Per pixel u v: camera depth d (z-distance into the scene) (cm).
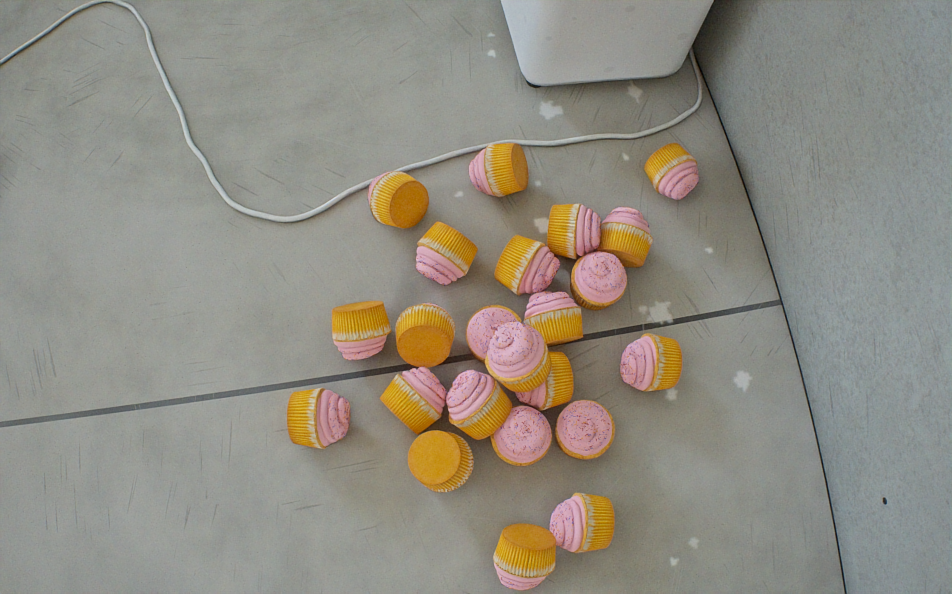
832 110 64.1
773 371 79.6
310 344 78.0
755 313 81.7
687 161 80.8
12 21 91.2
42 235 80.4
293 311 79.1
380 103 87.9
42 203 81.7
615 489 74.7
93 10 91.8
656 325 80.6
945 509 53.2
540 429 71.0
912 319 57.0
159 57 89.2
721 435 77.0
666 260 83.2
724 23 82.0
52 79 87.8
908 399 58.6
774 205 79.8
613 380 78.4
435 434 70.6
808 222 73.0
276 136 85.8
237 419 75.0
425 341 73.2
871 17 54.0
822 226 70.3
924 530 56.4
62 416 73.7
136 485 72.0
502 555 67.6
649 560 72.4
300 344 78.0
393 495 73.5
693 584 71.7
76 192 82.4
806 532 73.8
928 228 52.9
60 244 80.1
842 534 71.8
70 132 85.1
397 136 86.5
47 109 86.2
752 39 76.4
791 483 75.6
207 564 69.9
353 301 79.8
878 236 60.6
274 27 91.2
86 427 73.5
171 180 83.4
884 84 54.8
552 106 88.9
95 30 90.6
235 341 77.7
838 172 65.4
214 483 72.7
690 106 90.3
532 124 87.9
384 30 91.6
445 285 80.9
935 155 50.1
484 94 89.0
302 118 86.7
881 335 62.3
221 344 77.5
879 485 64.2
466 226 83.2
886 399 62.3
